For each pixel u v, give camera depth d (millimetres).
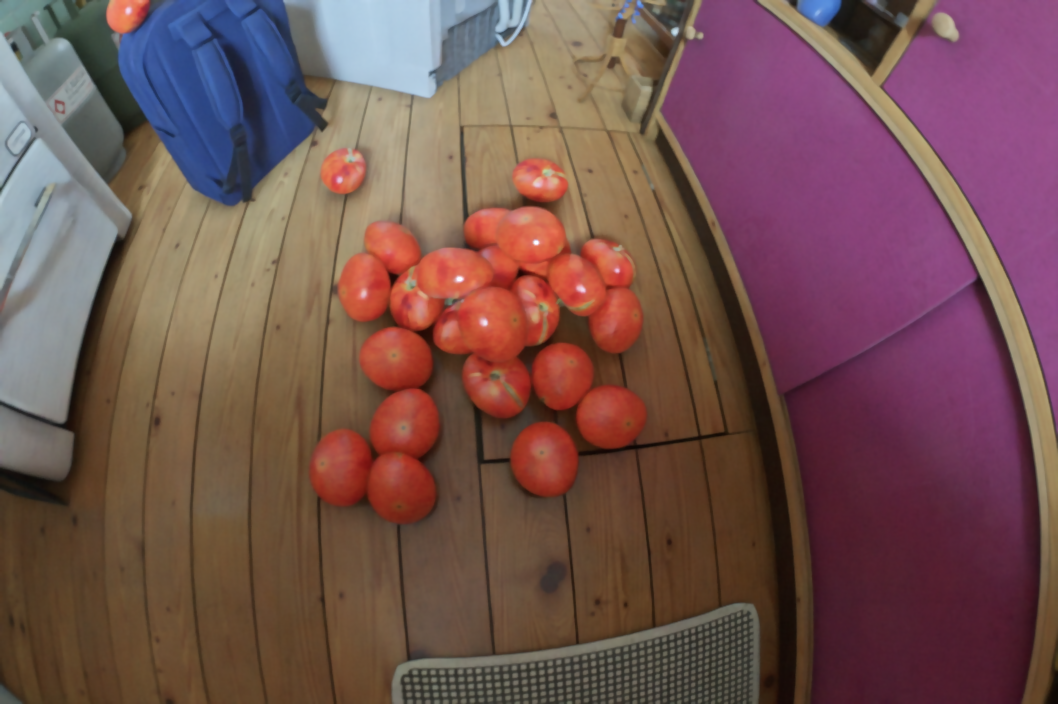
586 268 522
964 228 175
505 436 552
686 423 570
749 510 519
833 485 380
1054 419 88
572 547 498
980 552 148
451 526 502
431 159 751
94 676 318
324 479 449
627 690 411
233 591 439
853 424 355
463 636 445
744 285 558
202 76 422
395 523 467
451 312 545
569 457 476
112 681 326
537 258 533
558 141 793
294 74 580
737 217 551
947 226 197
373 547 485
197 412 536
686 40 561
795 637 397
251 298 616
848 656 280
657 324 631
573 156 776
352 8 657
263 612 433
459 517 507
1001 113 95
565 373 510
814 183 373
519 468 482
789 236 440
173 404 536
